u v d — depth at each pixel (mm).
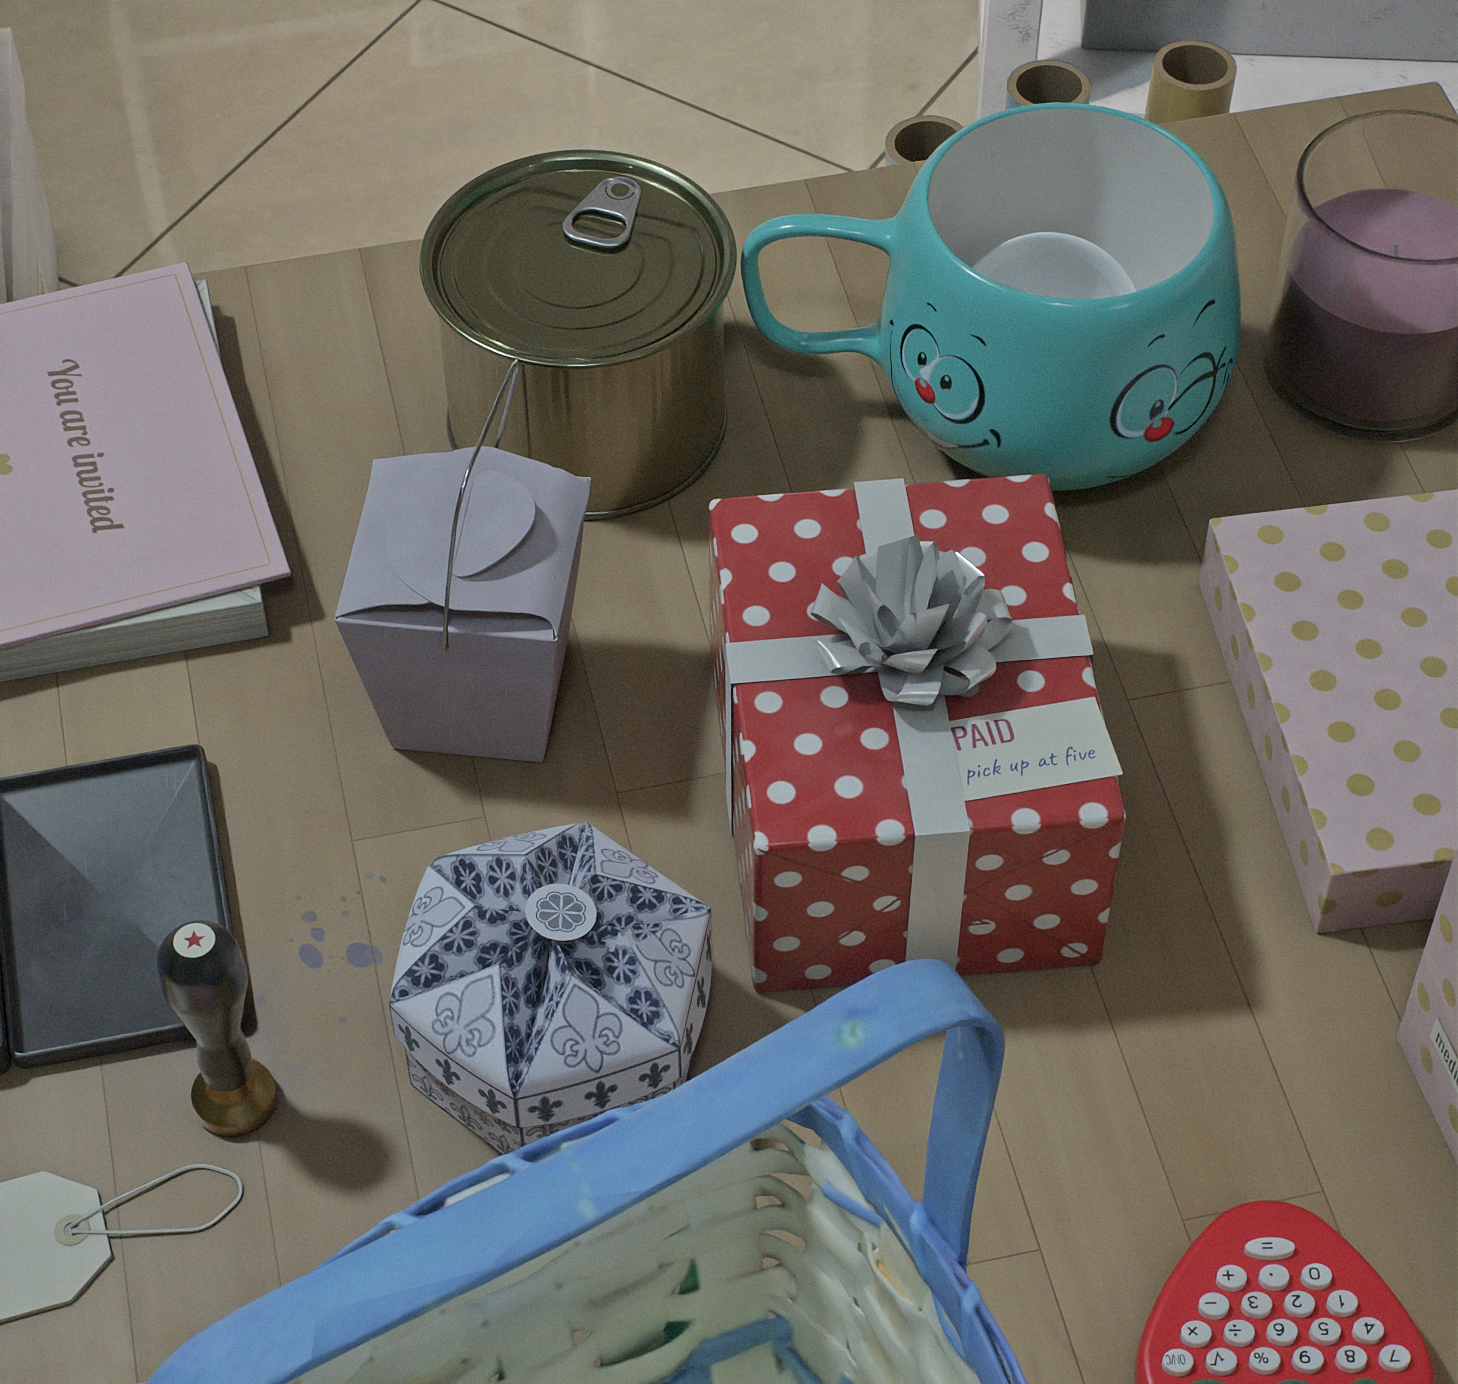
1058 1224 890
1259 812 984
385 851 976
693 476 1073
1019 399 1000
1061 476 1025
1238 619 998
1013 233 1079
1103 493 1072
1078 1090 918
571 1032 862
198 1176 901
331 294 1137
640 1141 646
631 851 975
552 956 872
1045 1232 888
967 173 1049
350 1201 896
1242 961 947
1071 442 1010
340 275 1144
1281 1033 931
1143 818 982
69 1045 920
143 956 947
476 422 1049
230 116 2562
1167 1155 904
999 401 1004
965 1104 708
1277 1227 870
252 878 969
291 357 1116
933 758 897
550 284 1030
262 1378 608
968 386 1007
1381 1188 897
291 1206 895
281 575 1021
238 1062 889
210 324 1100
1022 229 1079
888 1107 915
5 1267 880
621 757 999
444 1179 900
